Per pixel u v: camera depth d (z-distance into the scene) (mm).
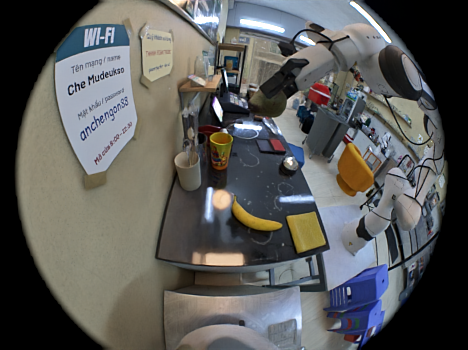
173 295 279
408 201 137
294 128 3066
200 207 413
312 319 568
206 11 336
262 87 219
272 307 276
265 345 89
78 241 69
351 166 1452
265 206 440
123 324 63
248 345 88
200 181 463
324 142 1942
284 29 1988
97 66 66
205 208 413
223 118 864
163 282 304
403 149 1261
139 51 137
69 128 60
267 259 319
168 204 403
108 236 133
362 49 80
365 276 438
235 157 595
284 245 349
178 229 353
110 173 152
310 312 636
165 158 391
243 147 654
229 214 408
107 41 54
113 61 90
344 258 361
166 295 273
